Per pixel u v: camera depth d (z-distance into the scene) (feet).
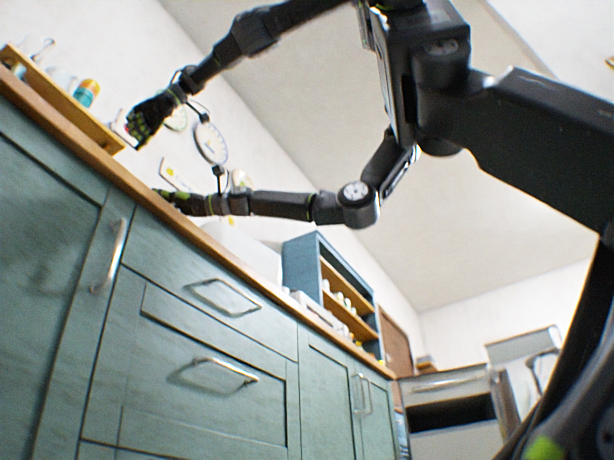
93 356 1.807
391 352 12.942
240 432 2.561
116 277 2.119
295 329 3.721
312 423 3.408
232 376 2.717
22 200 1.753
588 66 4.802
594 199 1.948
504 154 2.287
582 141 1.793
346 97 9.433
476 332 16.897
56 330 1.699
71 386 1.642
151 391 2.062
